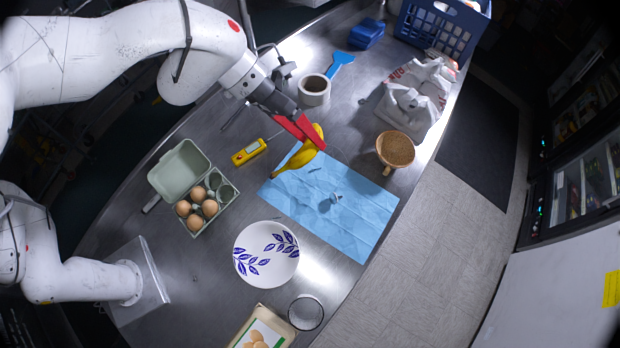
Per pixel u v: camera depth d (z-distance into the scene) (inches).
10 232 5.20
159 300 17.39
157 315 17.27
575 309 17.92
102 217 17.48
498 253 51.86
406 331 45.64
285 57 28.85
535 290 31.32
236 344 14.52
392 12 36.25
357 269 19.44
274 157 23.70
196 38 6.93
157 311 17.43
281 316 17.86
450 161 63.14
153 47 6.02
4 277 4.19
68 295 9.34
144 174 20.31
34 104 3.88
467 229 55.06
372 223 21.01
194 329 17.05
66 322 40.57
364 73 28.78
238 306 18.11
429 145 24.43
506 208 56.99
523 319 29.68
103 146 66.22
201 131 24.50
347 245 20.25
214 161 23.56
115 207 18.61
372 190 22.28
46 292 7.26
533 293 31.41
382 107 24.20
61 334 35.36
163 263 19.32
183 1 6.31
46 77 3.63
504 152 64.94
